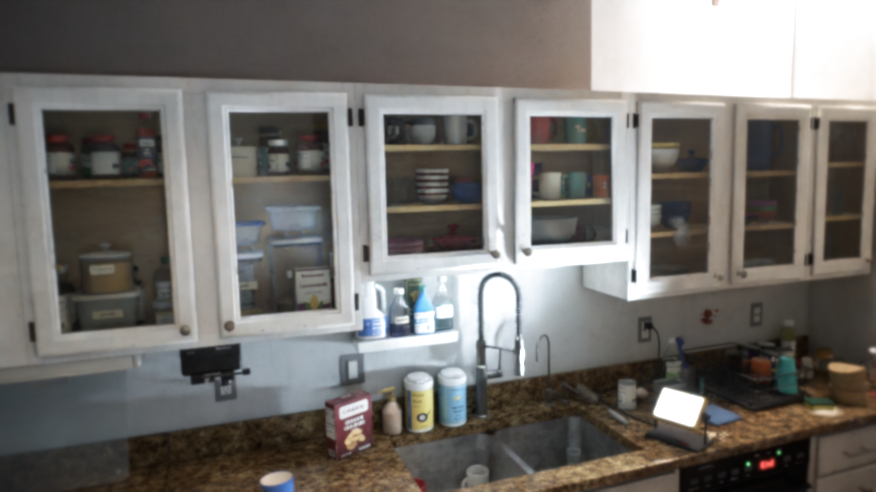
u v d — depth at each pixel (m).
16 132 1.502
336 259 1.810
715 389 2.522
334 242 1.804
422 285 2.157
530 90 1.997
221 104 1.656
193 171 1.665
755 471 2.111
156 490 1.804
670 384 2.504
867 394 2.436
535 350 2.449
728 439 2.064
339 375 2.176
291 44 2.013
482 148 1.943
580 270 2.487
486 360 2.376
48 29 1.773
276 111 1.714
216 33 1.931
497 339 2.384
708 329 2.755
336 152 1.777
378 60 2.119
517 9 2.283
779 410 2.299
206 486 1.823
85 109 1.552
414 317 2.141
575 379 2.503
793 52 2.975
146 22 1.859
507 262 2.026
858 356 2.740
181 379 1.992
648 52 2.681
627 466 1.893
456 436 2.217
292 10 2.004
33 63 1.768
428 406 2.175
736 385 2.369
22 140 1.504
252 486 1.818
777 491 2.097
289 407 2.124
